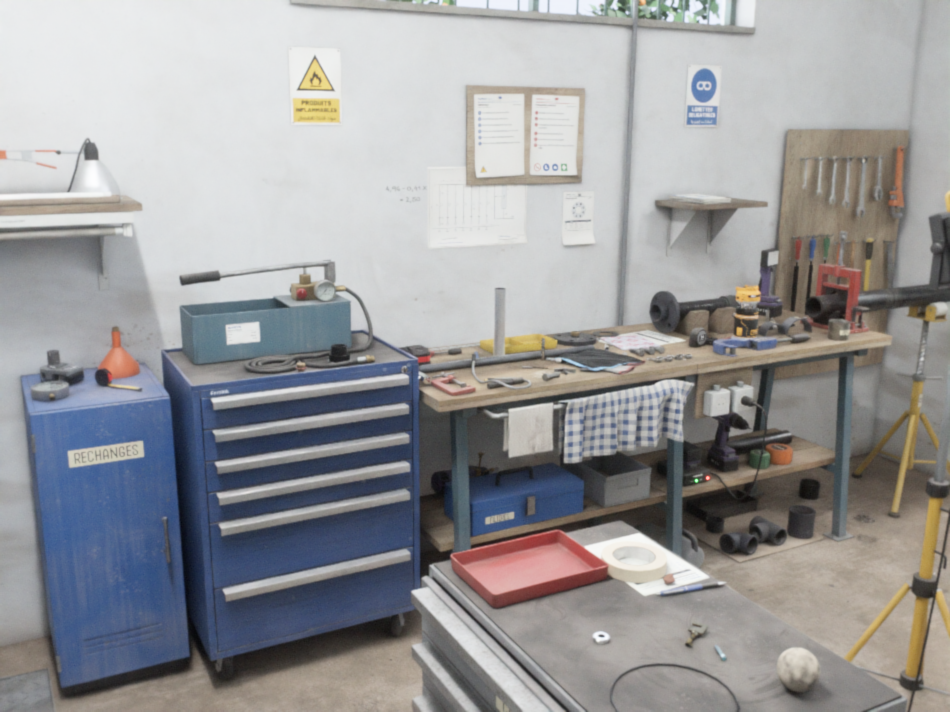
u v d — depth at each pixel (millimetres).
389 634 3165
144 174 2951
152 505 2749
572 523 4045
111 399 2674
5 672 2923
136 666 2835
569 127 3626
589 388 3087
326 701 2799
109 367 2881
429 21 3280
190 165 3010
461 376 3099
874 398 4866
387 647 3087
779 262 4282
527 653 1468
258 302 3048
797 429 4640
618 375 3133
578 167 3687
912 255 4598
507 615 1579
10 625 3064
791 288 4355
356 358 2844
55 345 2939
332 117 3190
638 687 1383
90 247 2924
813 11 4092
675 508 3467
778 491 4416
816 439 4723
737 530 3983
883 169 4468
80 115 2828
